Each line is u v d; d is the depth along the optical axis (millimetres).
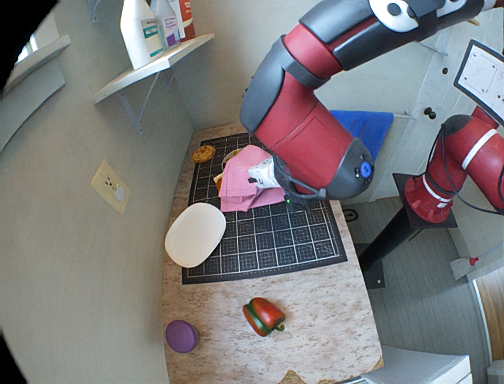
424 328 1072
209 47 485
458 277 1217
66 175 150
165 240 469
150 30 165
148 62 203
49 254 105
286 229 522
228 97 698
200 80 593
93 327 154
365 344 367
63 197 145
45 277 88
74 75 110
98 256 219
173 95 551
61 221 139
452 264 1293
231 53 533
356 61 130
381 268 1333
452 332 1017
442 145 376
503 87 190
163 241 478
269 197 570
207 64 544
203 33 428
